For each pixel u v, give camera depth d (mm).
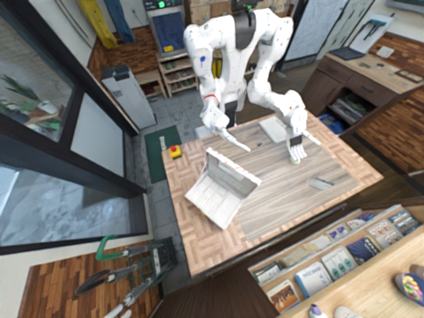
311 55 2632
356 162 737
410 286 370
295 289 644
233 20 492
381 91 1142
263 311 490
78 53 1117
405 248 447
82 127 1034
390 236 723
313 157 769
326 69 1487
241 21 495
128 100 1602
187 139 1910
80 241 593
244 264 1027
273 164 762
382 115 1432
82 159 774
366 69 1218
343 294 401
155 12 1467
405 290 364
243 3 437
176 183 743
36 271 411
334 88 1481
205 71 632
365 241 696
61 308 440
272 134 861
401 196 1337
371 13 1249
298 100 539
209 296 769
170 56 1919
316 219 1167
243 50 592
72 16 1221
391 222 754
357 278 417
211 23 487
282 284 650
